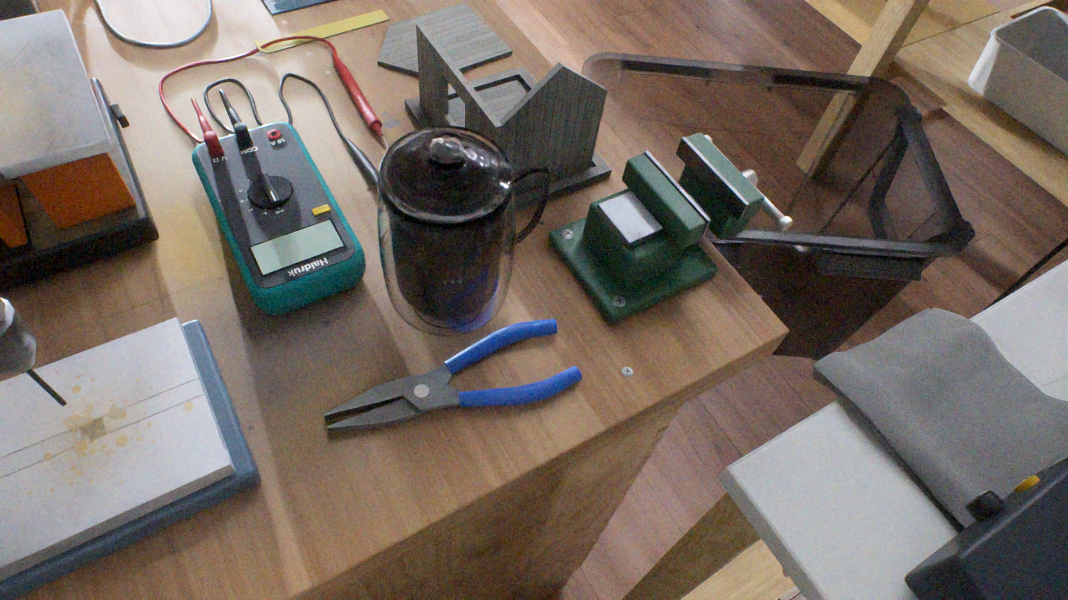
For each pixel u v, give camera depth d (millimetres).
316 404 440
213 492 387
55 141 423
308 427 432
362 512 405
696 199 528
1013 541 421
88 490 367
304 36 642
